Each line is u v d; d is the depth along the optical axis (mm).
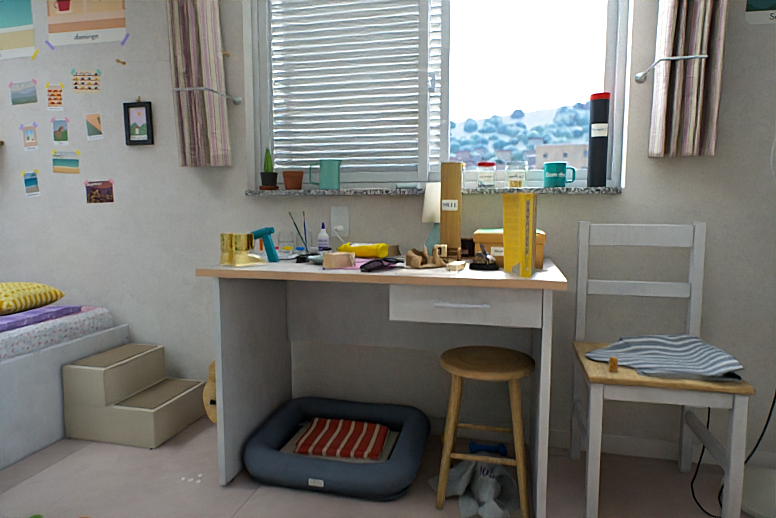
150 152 2286
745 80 1711
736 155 1738
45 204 2453
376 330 2038
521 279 1357
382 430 1905
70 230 2432
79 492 1667
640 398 1445
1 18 2407
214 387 2082
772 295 1754
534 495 1560
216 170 2216
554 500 1621
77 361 2076
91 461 1870
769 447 1802
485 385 2024
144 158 2296
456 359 1612
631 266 1852
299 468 1656
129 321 2402
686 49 1668
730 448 1399
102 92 2315
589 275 1890
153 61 2203
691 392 1411
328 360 2177
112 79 2296
